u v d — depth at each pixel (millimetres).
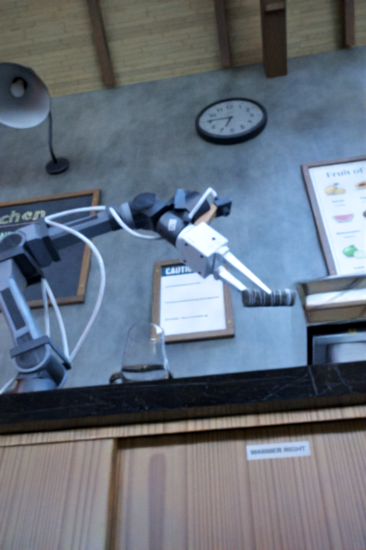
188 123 2385
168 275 1775
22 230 1017
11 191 2271
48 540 535
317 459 566
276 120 2281
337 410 568
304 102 2335
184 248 958
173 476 581
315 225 1823
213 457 587
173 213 987
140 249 1894
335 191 1907
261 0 2330
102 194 2147
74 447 598
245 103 2355
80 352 1636
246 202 1963
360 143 2078
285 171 2043
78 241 1043
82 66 2745
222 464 580
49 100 1966
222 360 1528
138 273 1817
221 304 1654
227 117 2295
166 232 978
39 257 1030
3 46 2730
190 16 2614
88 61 2733
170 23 2633
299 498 543
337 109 2257
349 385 553
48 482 576
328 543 511
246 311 1630
